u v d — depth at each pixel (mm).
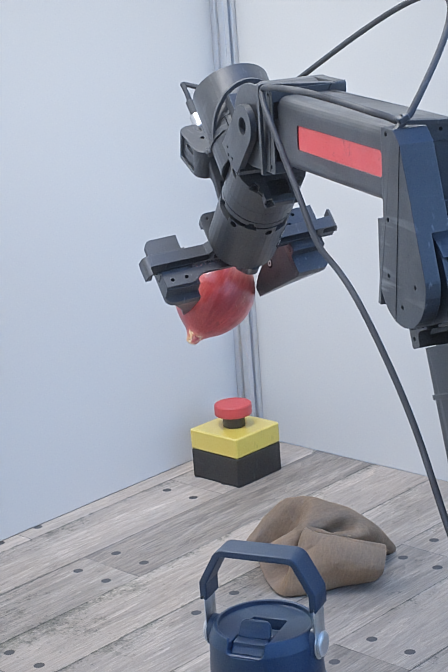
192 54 1634
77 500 1600
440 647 1251
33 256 1513
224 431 1638
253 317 1730
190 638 1298
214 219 1231
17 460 1534
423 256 886
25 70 1476
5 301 1495
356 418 1668
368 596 1352
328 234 1300
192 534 1514
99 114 1551
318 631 881
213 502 1591
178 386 1686
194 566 1440
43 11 1482
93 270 1573
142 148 1600
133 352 1630
